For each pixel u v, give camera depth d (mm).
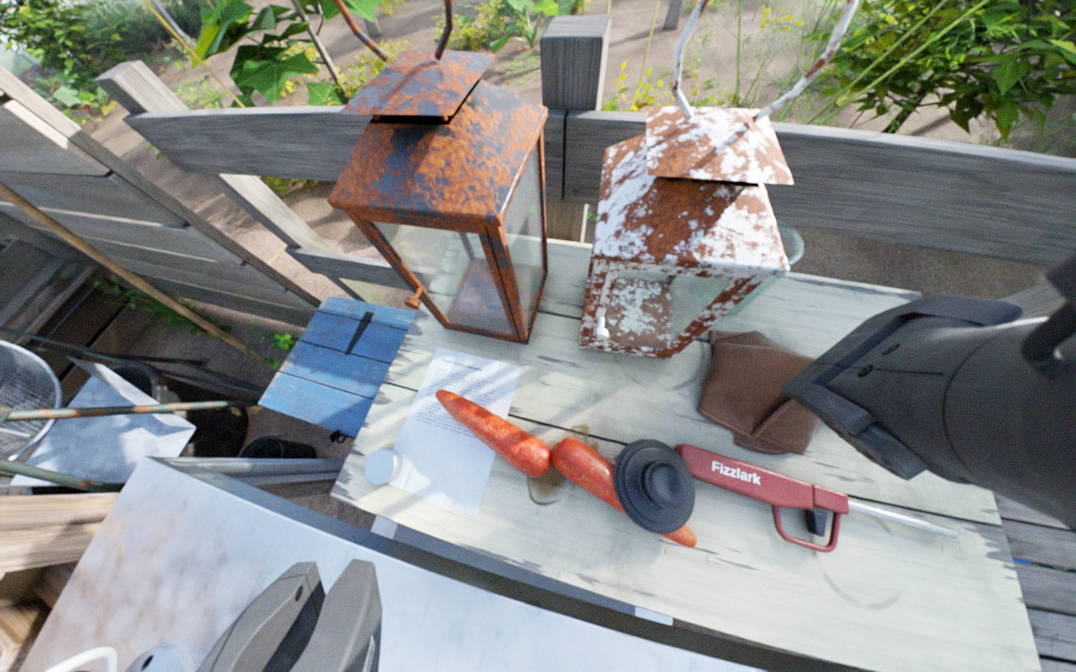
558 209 460
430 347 373
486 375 348
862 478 264
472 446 311
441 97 143
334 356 858
